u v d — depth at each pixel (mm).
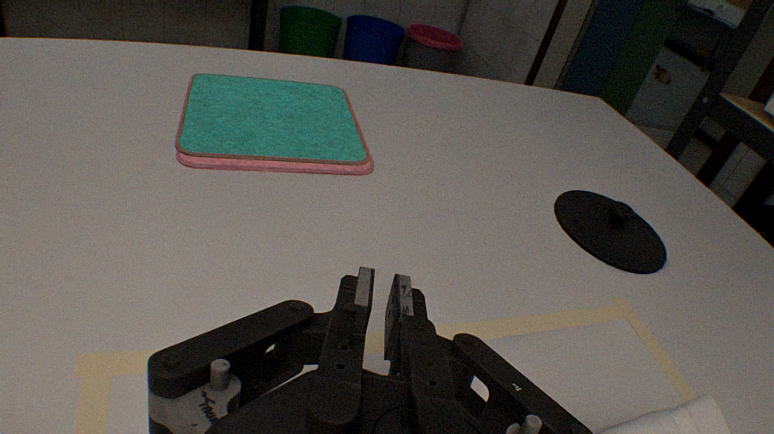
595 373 308
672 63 6555
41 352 221
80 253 277
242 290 290
